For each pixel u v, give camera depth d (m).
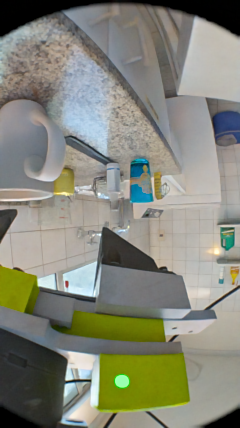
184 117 1.179
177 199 1.242
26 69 0.102
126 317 0.071
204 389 1.148
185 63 0.149
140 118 0.210
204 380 1.279
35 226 0.695
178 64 0.178
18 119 0.134
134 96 0.176
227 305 1.664
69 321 0.055
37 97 0.145
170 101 1.215
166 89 1.149
